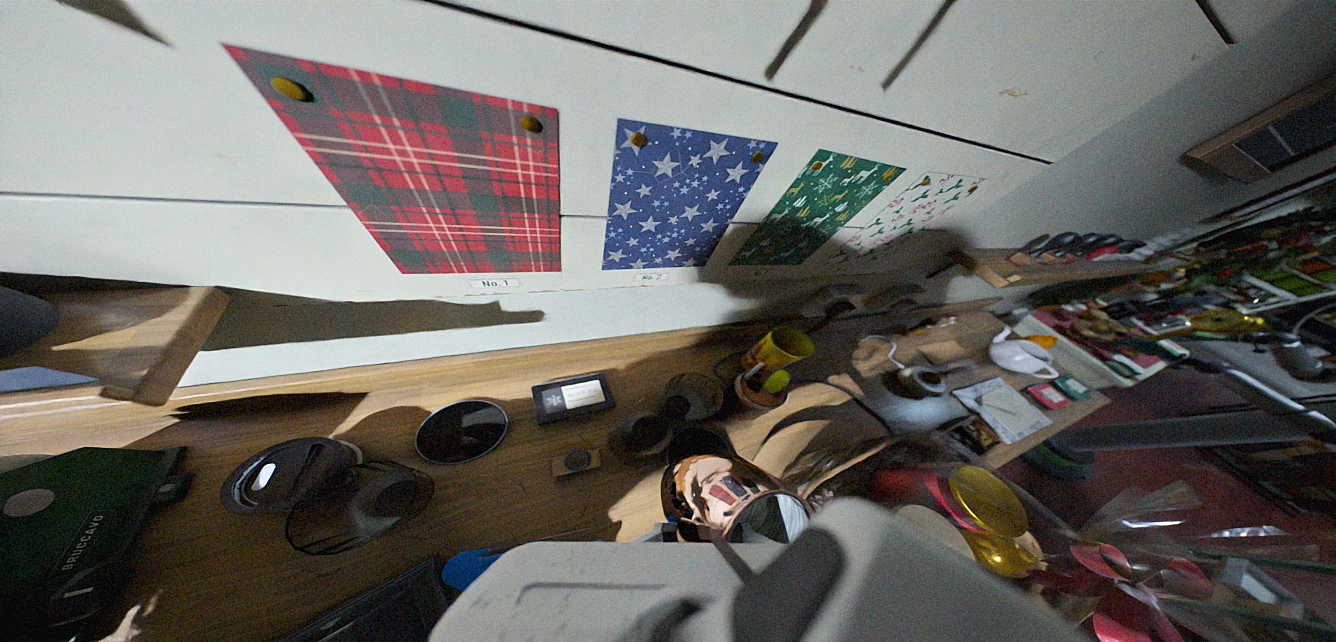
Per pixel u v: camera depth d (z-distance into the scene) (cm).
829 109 19.2
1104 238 50.8
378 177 15.8
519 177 17.9
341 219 17.4
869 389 68.4
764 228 29.1
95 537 25.1
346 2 10.5
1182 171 47.4
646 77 14.9
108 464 26.7
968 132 24.4
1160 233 82.6
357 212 17.2
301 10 10.4
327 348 31.3
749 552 13.8
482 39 12.2
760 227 28.7
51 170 12.4
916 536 5.4
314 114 12.9
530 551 14.6
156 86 11.1
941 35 16.8
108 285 17.4
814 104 18.7
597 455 39.2
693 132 18.1
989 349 88.8
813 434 47.3
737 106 17.4
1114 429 151.0
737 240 29.8
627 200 21.6
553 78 14.0
